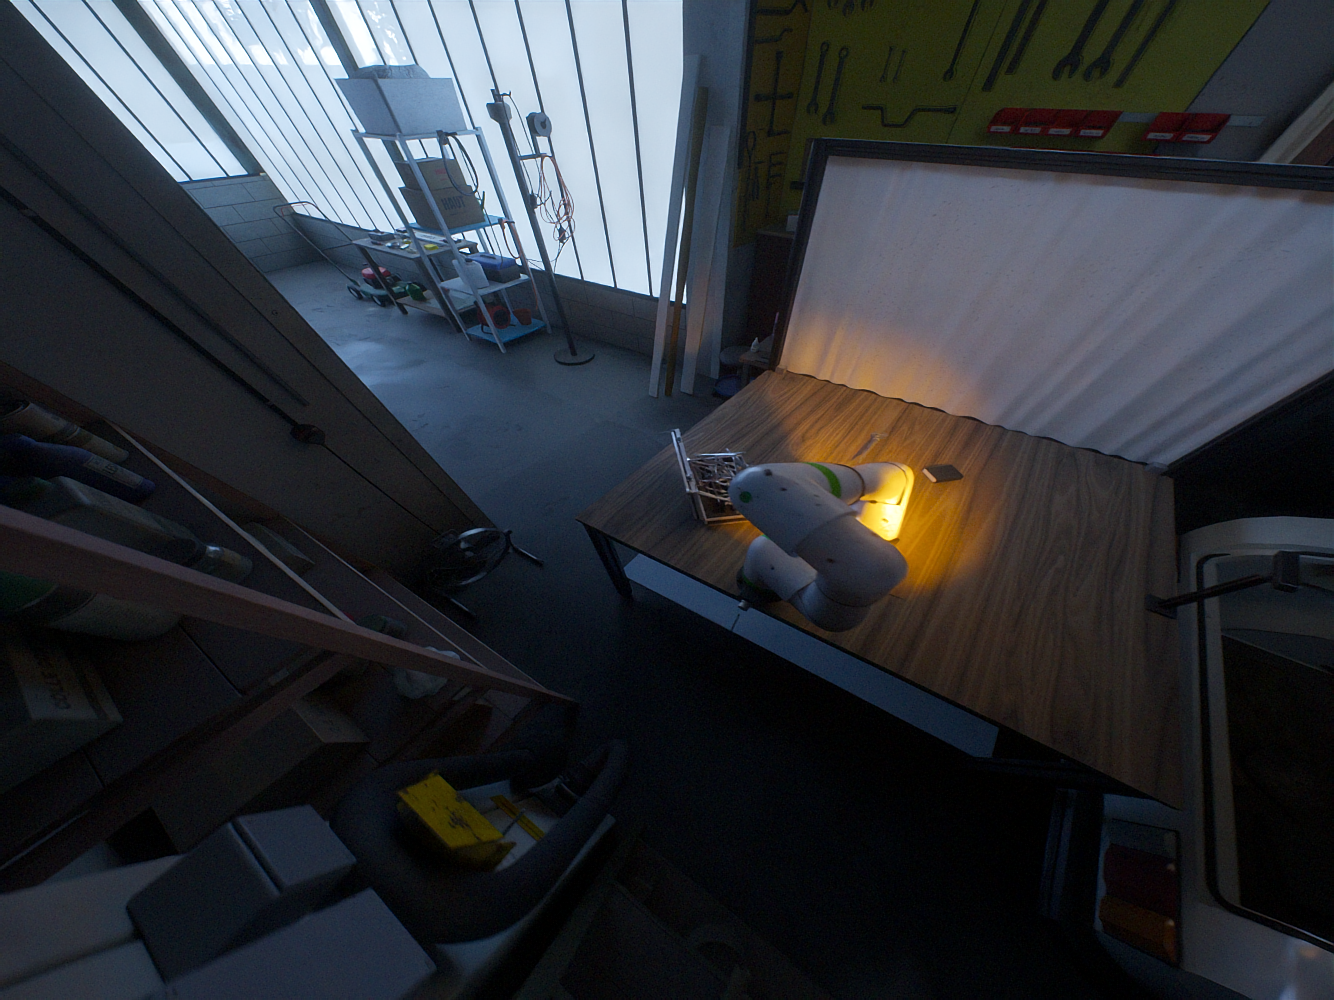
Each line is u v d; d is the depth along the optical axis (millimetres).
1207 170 912
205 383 1083
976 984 1159
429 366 3571
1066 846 1048
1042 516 1317
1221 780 955
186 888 348
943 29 1788
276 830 396
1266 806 1134
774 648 1615
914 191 1216
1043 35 1672
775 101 2057
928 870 1324
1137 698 936
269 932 363
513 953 950
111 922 327
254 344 1114
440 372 3500
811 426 1649
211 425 1139
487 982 776
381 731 885
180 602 377
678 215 2317
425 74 2426
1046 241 1161
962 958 1193
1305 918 984
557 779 1427
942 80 1900
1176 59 1564
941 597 1115
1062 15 1616
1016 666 986
